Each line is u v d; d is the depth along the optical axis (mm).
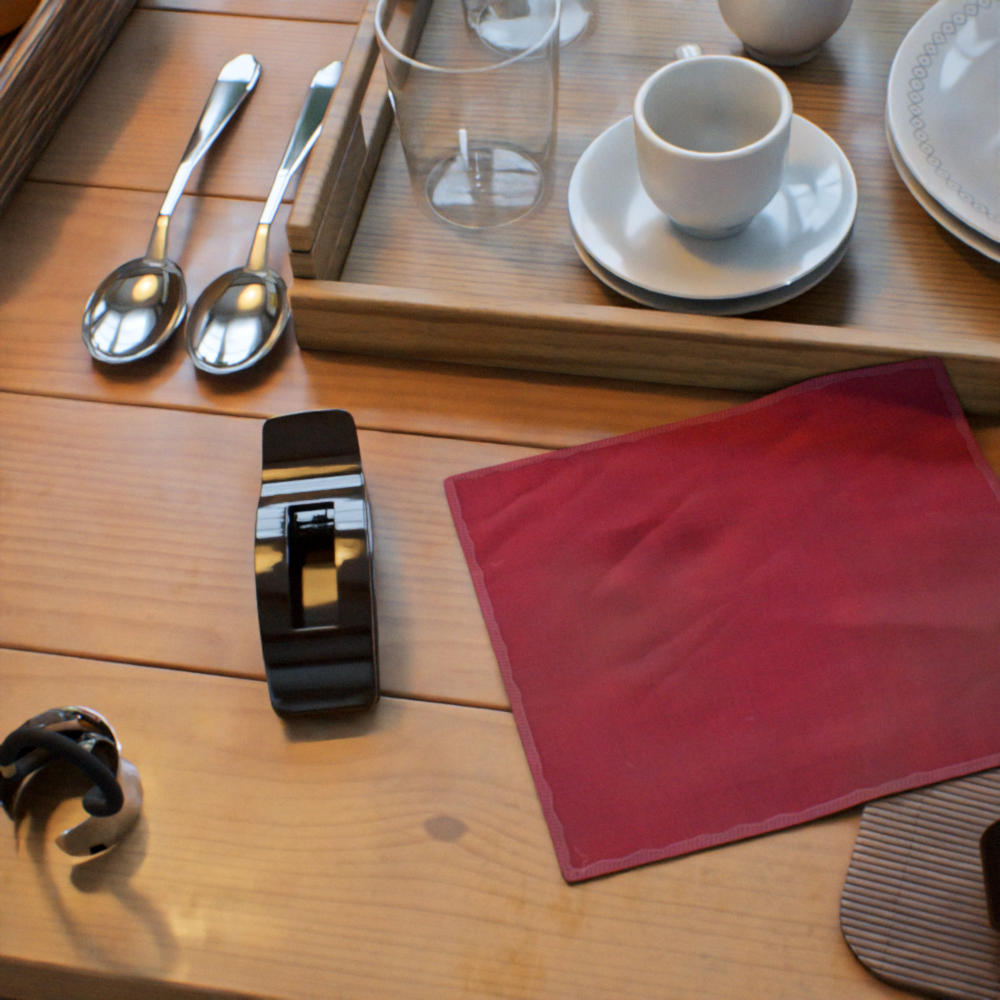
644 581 796
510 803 743
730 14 943
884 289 873
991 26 935
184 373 880
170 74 1000
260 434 857
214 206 942
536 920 714
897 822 724
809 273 859
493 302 849
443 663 781
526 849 731
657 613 787
